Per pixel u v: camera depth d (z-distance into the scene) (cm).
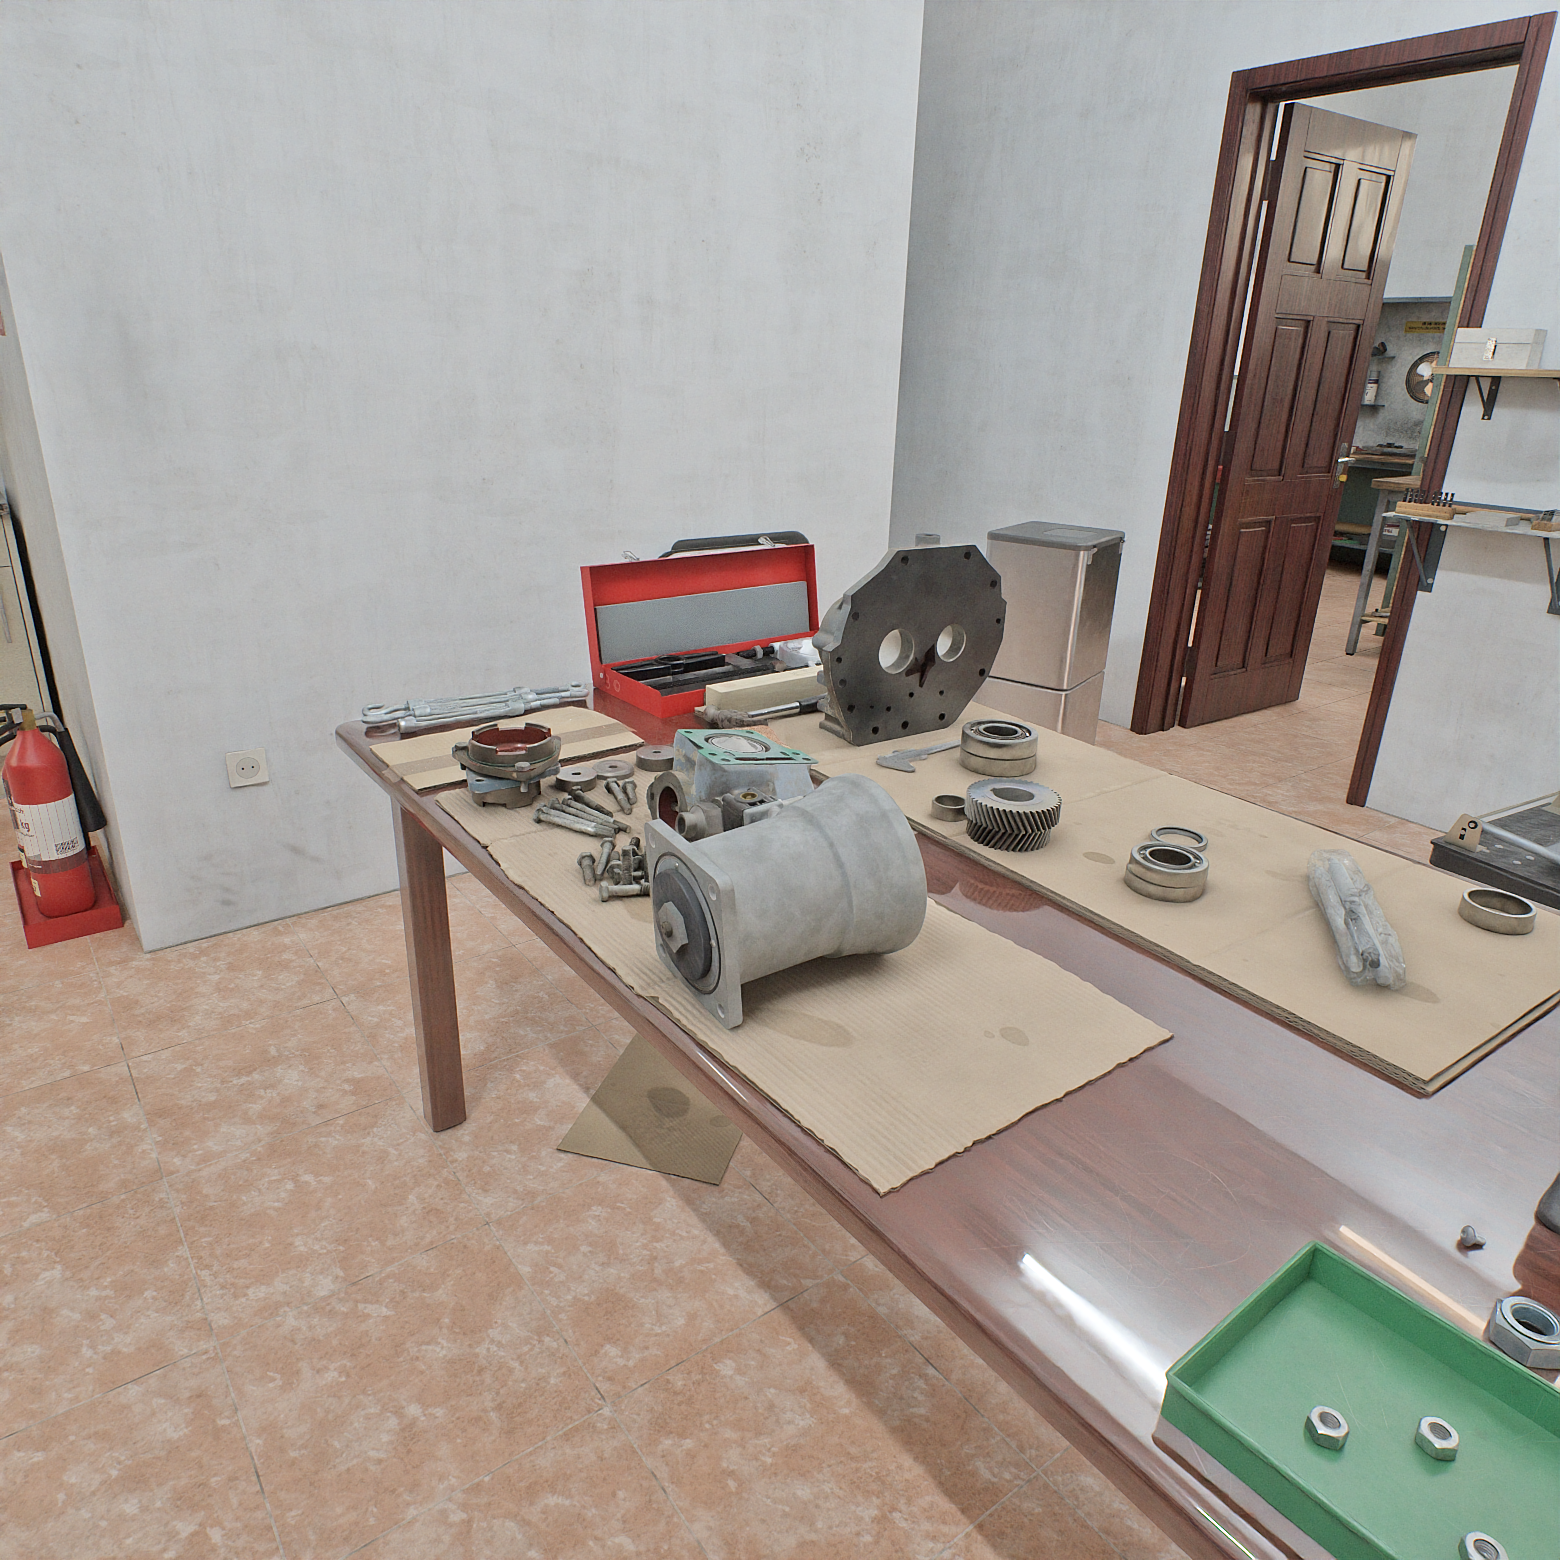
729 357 292.4
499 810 142.4
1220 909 120.9
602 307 267.3
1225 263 361.8
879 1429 144.8
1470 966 110.9
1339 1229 78.0
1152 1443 62.0
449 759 158.2
